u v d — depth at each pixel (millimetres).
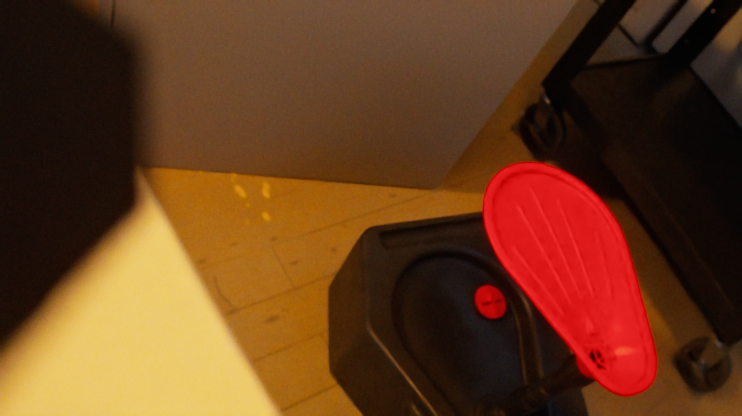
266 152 1046
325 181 1144
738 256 1161
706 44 1503
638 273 1309
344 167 1117
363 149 1081
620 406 1089
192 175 1050
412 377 789
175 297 137
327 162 1097
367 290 841
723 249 1153
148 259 140
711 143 1371
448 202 1222
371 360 823
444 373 848
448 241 938
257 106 949
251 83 905
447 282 926
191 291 139
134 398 121
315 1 797
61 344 121
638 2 1871
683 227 1139
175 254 143
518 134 1422
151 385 124
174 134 970
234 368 133
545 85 1304
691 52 1546
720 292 1069
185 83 882
